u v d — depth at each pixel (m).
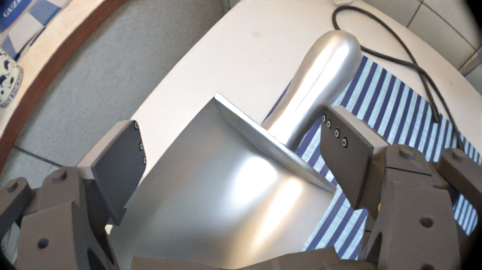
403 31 0.312
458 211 0.208
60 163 0.438
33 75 0.276
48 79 0.302
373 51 0.291
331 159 0.085
